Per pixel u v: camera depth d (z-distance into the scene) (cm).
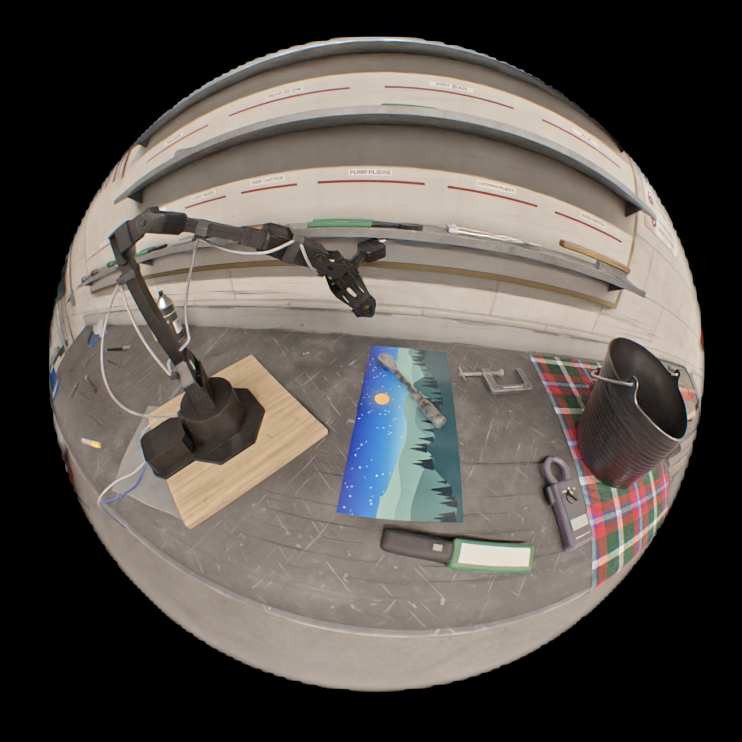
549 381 66.0
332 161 48.8
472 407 59.1
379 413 57.2
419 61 27.1
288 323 80.6
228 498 38.2
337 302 75.9
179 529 32.3
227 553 31.5
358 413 57.0
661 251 41.3
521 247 45.9
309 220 58.7
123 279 23.6
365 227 51.4
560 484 38.9
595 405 42.1
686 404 44.9
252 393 58.2
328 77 32.5
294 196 54.8
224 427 45.0
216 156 46.0
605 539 28.9
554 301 65.9
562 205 46.4
